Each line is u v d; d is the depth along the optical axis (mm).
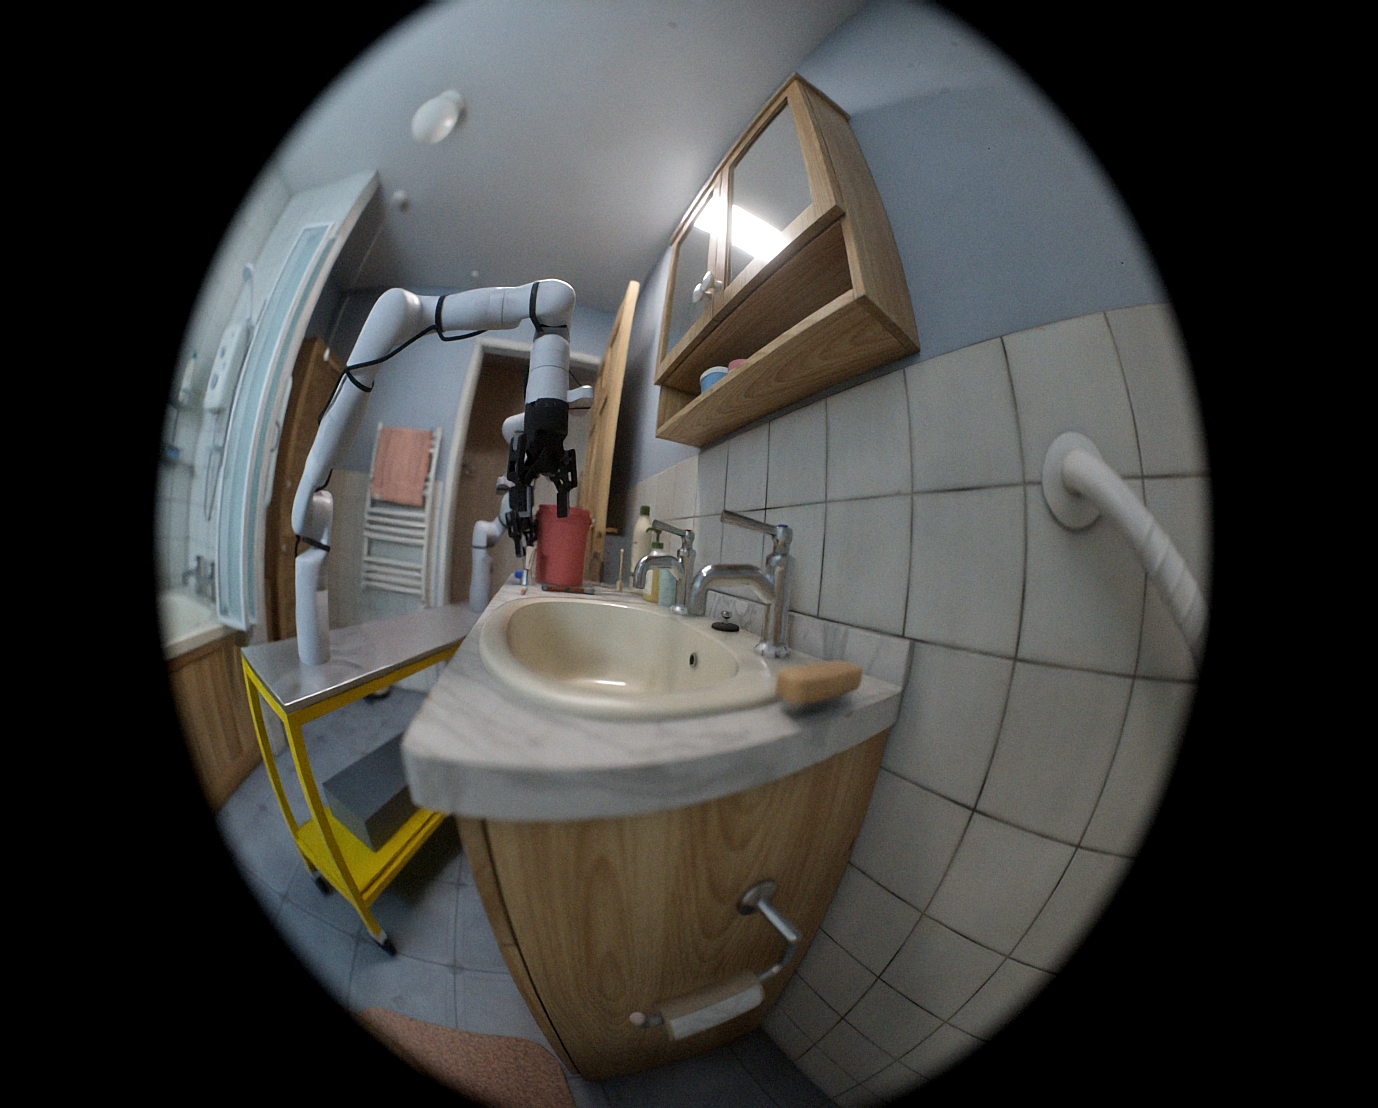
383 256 1097
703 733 228
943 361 290
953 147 176
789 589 419
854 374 425
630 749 195
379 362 353
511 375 2916
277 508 825
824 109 305
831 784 271
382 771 554
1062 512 158
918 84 158
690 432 787
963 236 225
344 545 1378
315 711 287
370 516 1408
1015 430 211
